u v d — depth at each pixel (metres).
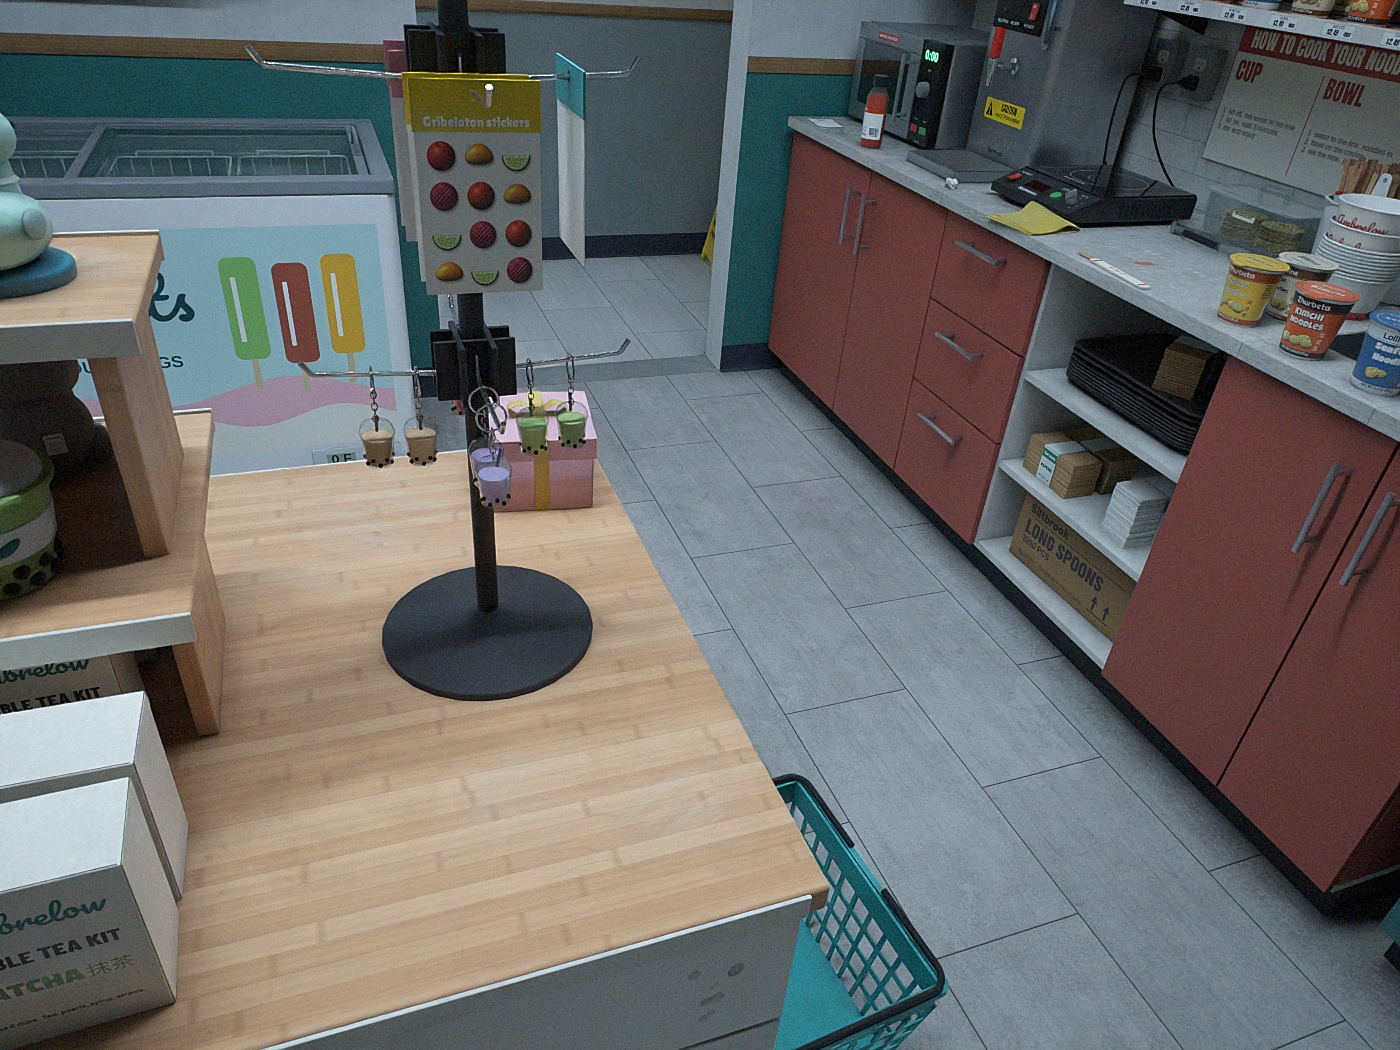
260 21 2.540
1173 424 1.939
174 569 0.758
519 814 0.833
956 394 2.502
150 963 0.645
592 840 0.816
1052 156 2.527
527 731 0.915
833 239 2.997
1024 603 2.462
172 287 2.172
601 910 0.760
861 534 2.735
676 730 0.930
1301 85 2.156
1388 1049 1.563
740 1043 0.912
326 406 2.442
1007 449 2.384
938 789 1.957
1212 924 1.737
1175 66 2.433
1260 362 1.639
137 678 0.870
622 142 4.361
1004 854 1.832
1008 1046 1.520
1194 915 1.750
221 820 0.805
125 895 0.606
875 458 3.067
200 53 2.527
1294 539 1.648
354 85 2.693
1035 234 2.138
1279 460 1.655
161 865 0.698
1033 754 2.059
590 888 0.776
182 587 0.740
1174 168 2.507
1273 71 2.214
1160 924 1.729
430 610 1.034
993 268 2.297
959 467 2.532
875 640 2.342
